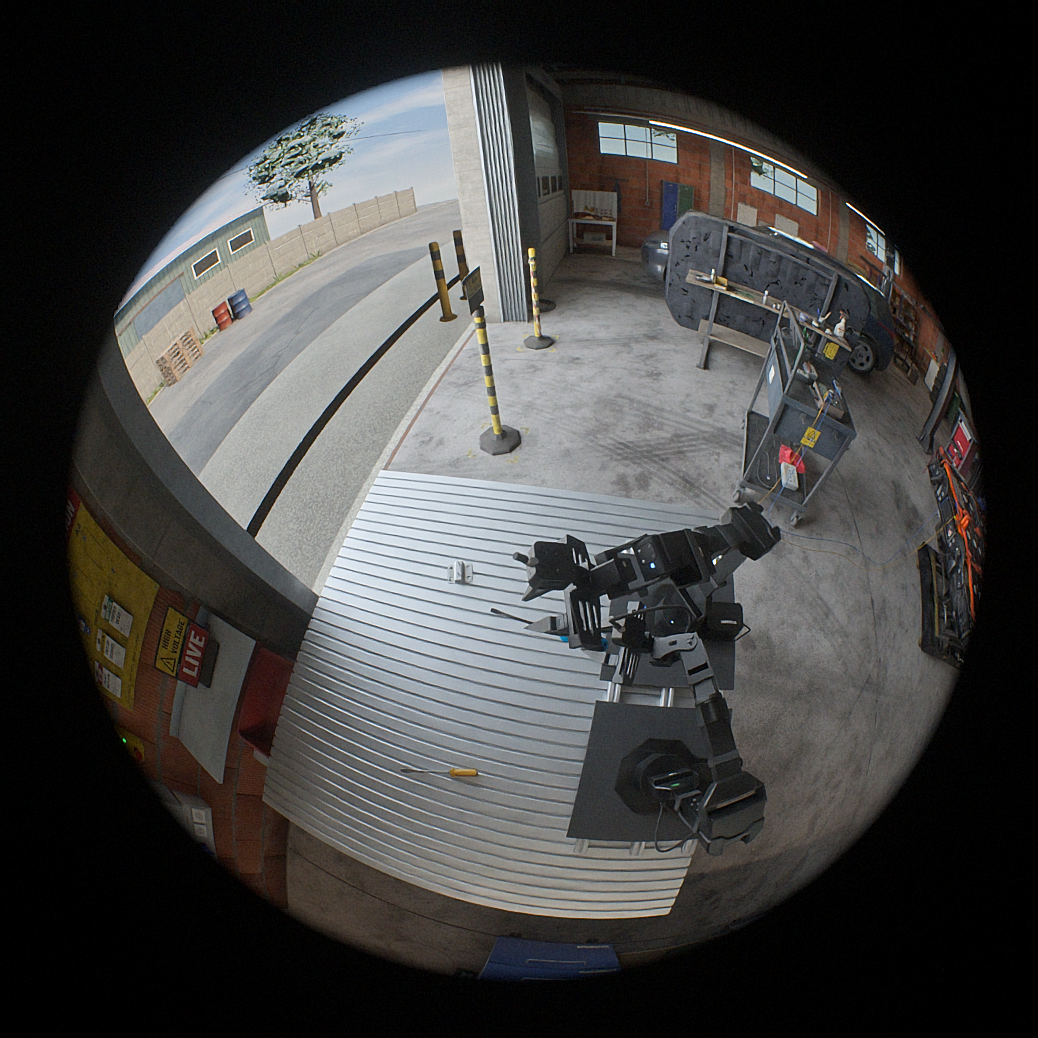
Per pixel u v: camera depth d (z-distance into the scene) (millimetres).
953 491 926
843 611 1558
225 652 814
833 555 1777
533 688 886
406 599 1054
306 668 929
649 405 2634
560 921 827
